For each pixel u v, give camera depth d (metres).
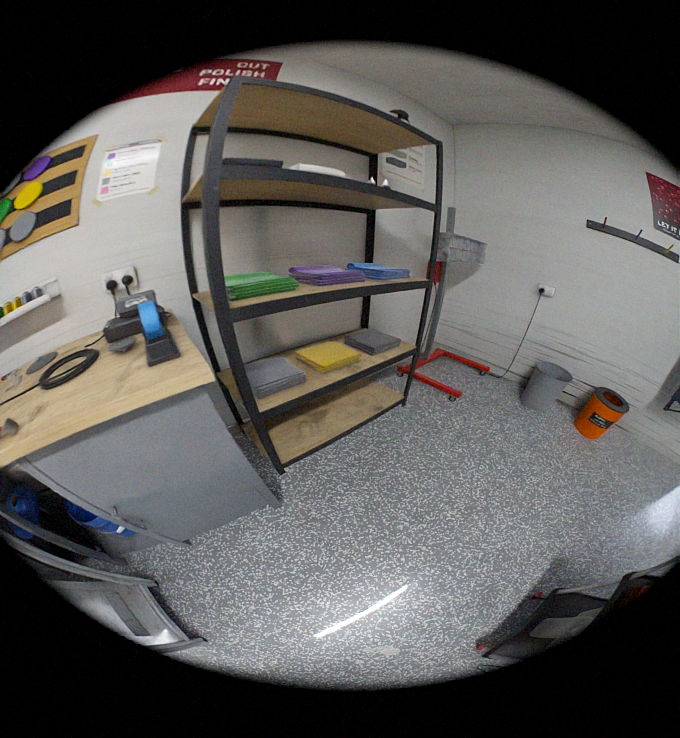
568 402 1.473
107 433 0.290
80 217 0.292
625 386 1.056
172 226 0.564
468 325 1.935
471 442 1.231
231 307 0.539
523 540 0.618
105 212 0.354
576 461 0.982
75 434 0.238
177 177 0.439
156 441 0.375
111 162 0.209
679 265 0.388
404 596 0.459
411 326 1.903
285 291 0.681
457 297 1.887
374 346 1.146
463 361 1.955
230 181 0.403
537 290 1.369
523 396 1.543
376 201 0.791
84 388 0.277
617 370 1.089
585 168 0.500
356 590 0.498
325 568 0.597
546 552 0.513
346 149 0.692
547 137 0.472
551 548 0.524
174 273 0.676
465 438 1.262
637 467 0.763
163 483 0.419
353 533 0.761
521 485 0.916
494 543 0.643
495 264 1.506
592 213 0.737
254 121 0.350
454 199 1.402
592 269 0.980
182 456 0.434
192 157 0.396
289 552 0.656
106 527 0.369
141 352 0.407
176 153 0.353
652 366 0.838
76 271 0.401
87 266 0.425
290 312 1.118
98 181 0.239
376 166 0.834
